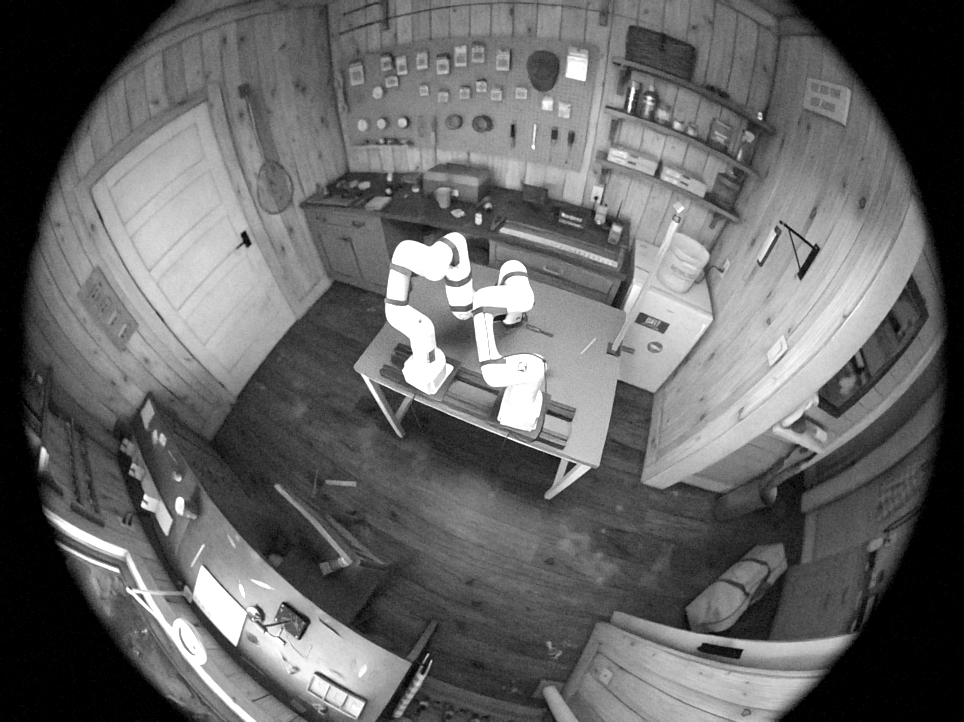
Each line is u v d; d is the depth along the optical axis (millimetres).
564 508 1559
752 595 791
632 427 1848
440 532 1476
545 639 1096
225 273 1495
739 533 1311
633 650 695
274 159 1470
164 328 1099
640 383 1944
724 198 1195
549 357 1197
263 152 1303
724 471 1340
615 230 1447
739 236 1149
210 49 443
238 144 1132
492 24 977
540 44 1005
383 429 1828
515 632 1132
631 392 2005
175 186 849
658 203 1504
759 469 1169
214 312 1506
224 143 1018
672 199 1435
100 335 600
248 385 1960
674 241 1380
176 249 1043
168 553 564
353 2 871
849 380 502
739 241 1145
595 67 1012
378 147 1838
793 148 536
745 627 836
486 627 1152
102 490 400
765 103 629
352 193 1906
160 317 1054
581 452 969
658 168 1337
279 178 1599
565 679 917
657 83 940
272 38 772
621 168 1282
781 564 845
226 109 884
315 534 1037
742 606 777
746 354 953
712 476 1436
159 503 679
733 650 313
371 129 1800
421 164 1973
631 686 532
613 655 800
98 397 603
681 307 1364
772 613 807
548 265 1555
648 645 650
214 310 1502
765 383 751
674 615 1072
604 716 476
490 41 1067
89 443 467
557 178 1694
